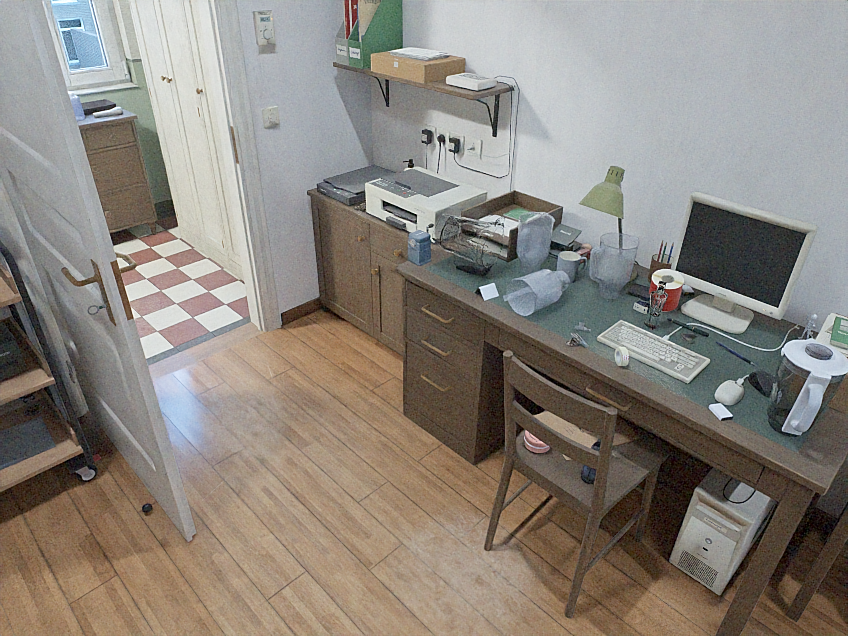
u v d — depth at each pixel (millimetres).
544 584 2016
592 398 1862
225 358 3041
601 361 1812
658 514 2264
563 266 2174
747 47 1826
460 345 2227
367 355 3079
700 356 1811
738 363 1812
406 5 2726
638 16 2020
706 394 1688
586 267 2315
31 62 1327
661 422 1708
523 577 2036
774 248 1810
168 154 3822
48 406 2441
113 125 3753
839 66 1683
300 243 3176
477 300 2099
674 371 1747
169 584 1997
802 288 1967
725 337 1927
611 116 2220
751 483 1574
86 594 1964
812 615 1936
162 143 3818
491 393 2318
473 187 2676
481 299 2105
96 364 2142
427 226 2293
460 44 2591
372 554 2103
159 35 3295
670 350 1825
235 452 2501
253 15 2518
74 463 2293
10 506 2255
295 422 2656
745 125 1910
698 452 1657
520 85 2451
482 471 2431
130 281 3682
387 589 1993
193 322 3313
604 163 2311
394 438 2582
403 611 1930
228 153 2782
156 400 1822
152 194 4488
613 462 1867
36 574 2022
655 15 1981
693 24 1909
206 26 2505
